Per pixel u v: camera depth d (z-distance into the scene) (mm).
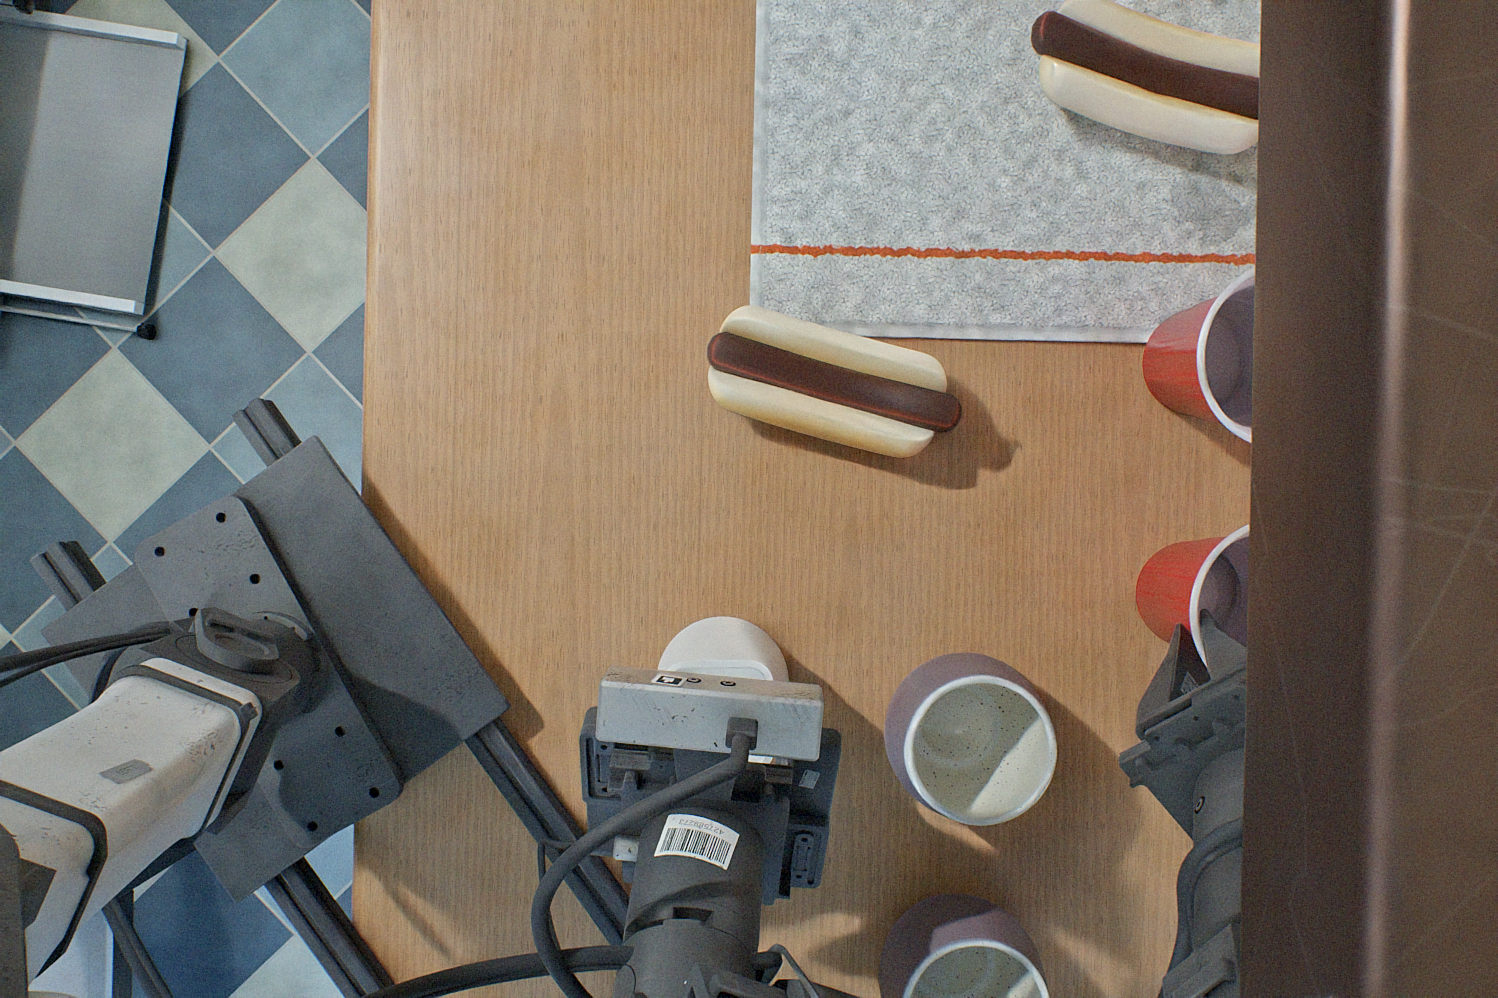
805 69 646
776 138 646
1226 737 465
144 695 440
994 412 650
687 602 650
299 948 1560
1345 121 84
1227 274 646
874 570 650
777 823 474
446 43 650
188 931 1560
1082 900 650
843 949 650
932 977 640
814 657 650
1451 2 78
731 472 650
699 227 650
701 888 439
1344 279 84
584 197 650
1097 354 650
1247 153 646
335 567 624
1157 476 650
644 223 650
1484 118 78
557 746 650
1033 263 646
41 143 1538
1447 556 78
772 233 646
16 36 1538
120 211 1538
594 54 650
